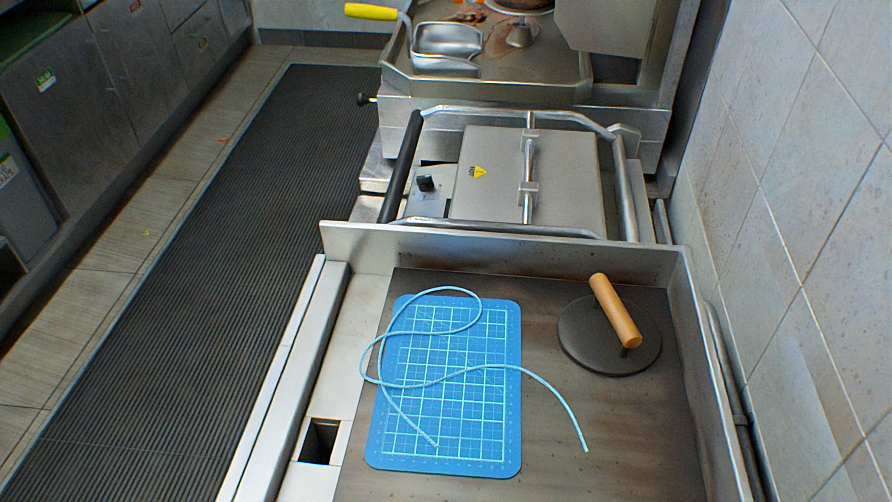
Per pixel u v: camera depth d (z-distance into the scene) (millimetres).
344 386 794
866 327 584
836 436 621
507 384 767
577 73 1350
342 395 784
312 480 701
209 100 3066
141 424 1722
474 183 1041
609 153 1218
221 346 1924
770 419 771
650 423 727
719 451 636
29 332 1973
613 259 864
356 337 853
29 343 1939
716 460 643
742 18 976
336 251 921
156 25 2545
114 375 1846
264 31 3474
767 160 840
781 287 768
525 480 677
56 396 1793
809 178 717
